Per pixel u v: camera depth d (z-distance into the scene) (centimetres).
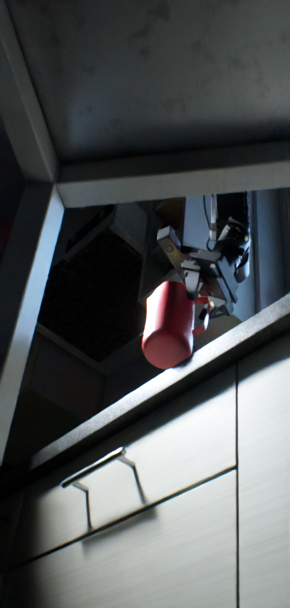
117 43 55.5
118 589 87.4
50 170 61.8
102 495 101.3
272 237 214.8
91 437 109.1
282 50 55.3
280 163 59.7
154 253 184.4
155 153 63.5
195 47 55.4
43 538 108.6
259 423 81.9
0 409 47.6
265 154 60.5
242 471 80.1
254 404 84.3
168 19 53.8
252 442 81.2
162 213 197.8
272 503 74.0
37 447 234.9
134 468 98.1
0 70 54.0
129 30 54.6
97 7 53.3
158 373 211.2
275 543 70.9
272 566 69.7
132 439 102.3
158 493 90.8
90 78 58.0
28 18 54.1
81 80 58.2
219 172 60.7
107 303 207.9
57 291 204.7
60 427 224.0
